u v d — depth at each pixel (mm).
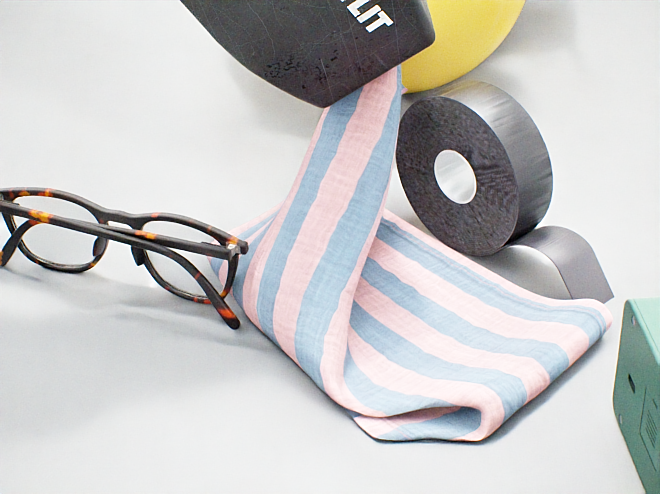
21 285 659
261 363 604
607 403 576
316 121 801
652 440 514
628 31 903
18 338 623
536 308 628
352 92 578
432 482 537
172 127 797
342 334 575
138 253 640
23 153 773
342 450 554
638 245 681
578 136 779
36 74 862
